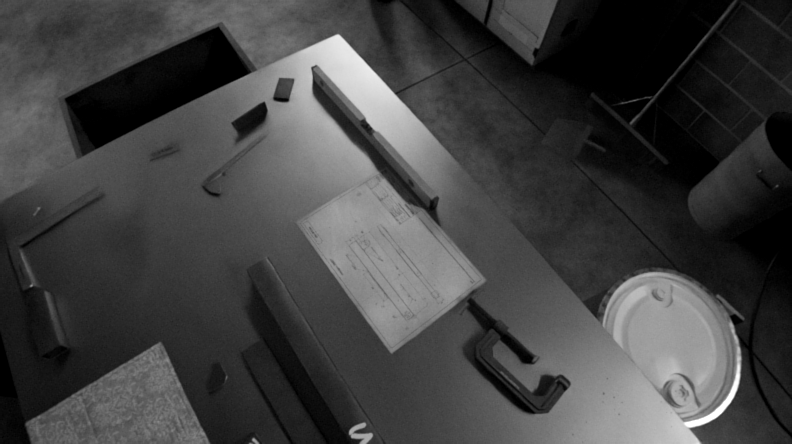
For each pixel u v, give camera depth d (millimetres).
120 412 859
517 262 1056
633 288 1175
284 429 863
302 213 1101
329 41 1404
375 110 1268
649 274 1193
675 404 1025
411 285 1020
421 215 1108
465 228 1095
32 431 822
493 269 1045
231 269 1024
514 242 1081
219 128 1222
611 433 872
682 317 1132
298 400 883
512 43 2565
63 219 1070
